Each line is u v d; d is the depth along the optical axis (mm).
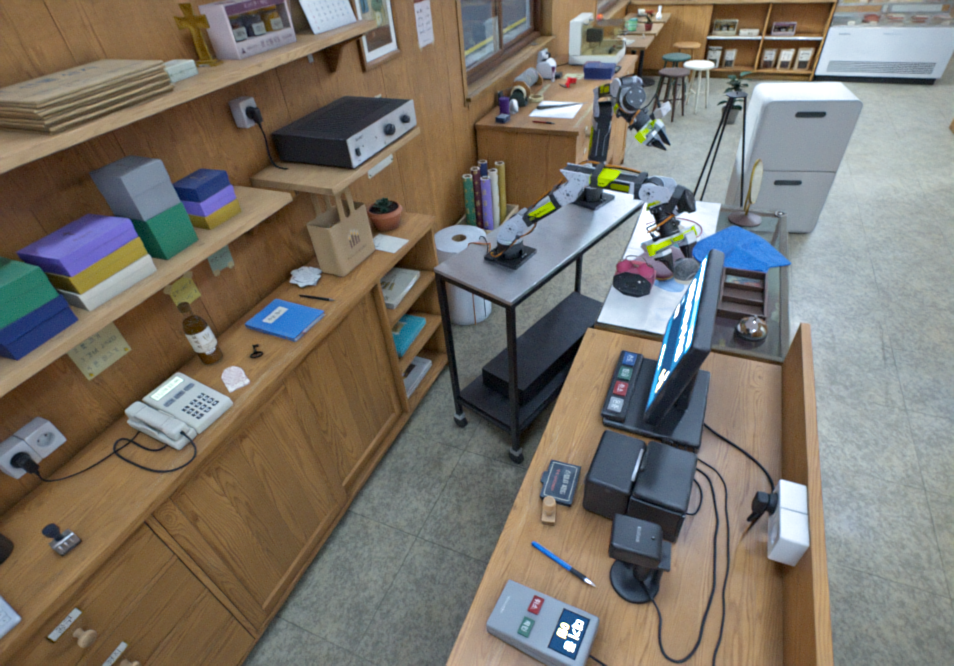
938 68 5567
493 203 3079
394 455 2358
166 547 1303
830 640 736
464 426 2422
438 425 2475
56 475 1295
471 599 1850
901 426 2290
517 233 1856
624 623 909
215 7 1330
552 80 3671
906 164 4259
